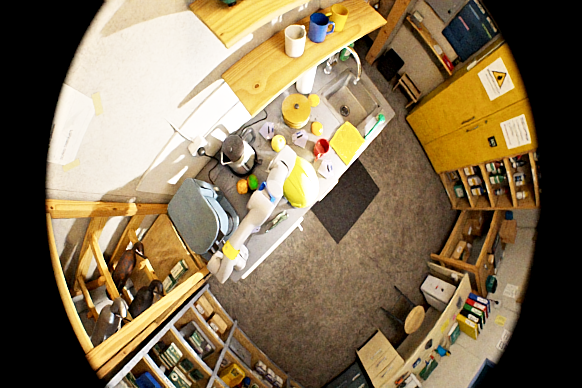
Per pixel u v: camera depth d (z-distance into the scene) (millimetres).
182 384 797
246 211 948
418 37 1321
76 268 322
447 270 1505
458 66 1085
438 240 1950
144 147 474
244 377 1249
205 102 587
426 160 1995
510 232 898
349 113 1165
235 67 558
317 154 940
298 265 1834
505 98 568
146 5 171
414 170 1972
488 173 1164
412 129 1983
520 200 772
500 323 659
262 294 1795
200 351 1200
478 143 1076
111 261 581
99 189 356
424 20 1099
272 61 566
